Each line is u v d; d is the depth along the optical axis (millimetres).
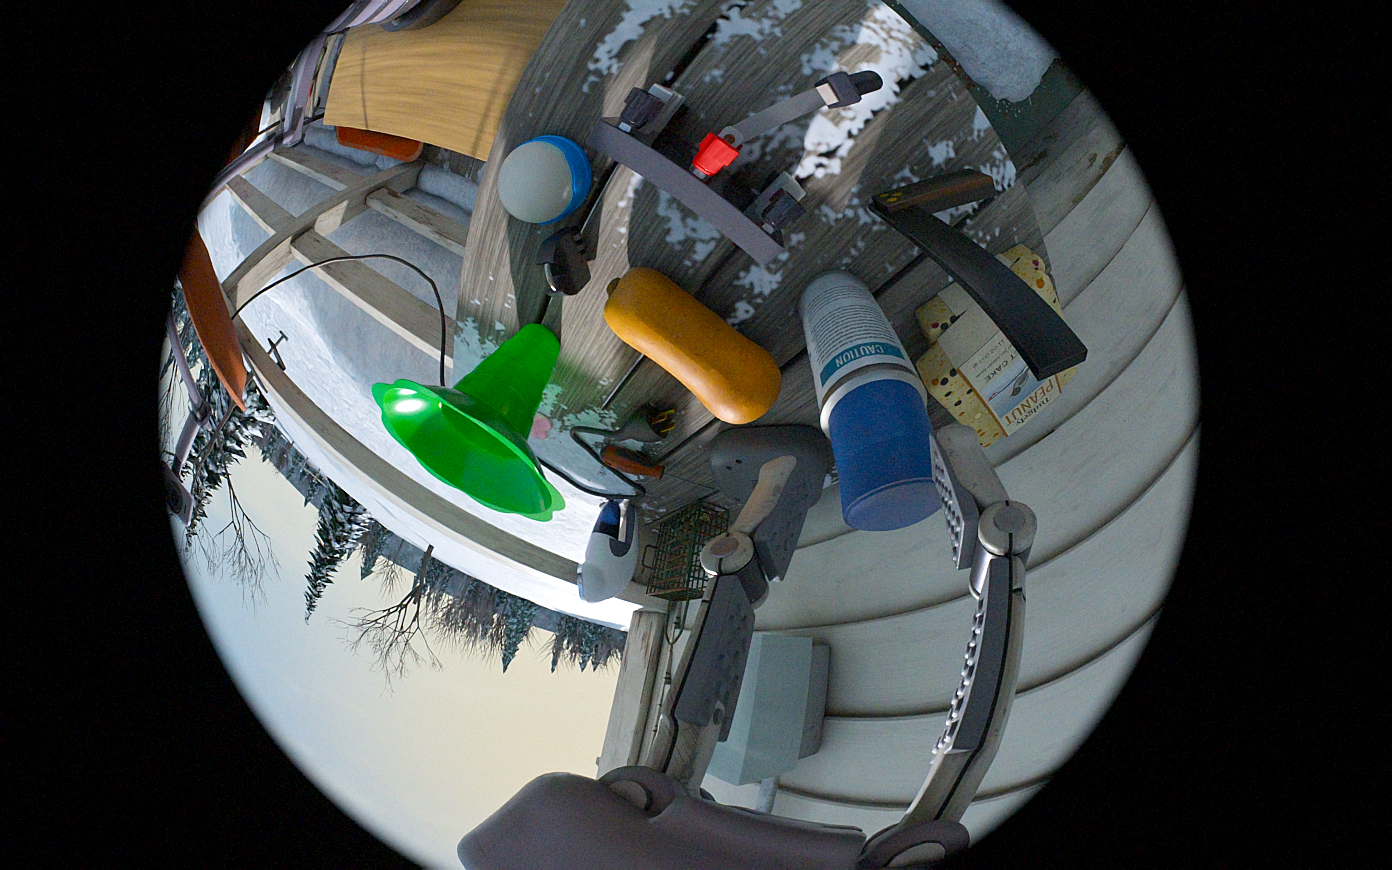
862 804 89
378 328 673
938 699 128
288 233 269
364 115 166
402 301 497
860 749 143
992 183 81
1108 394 88
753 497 80
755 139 128
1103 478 82
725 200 106
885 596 241
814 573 329
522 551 410
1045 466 145
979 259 69
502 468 228
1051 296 82
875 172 123
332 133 382
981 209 112
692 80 106
